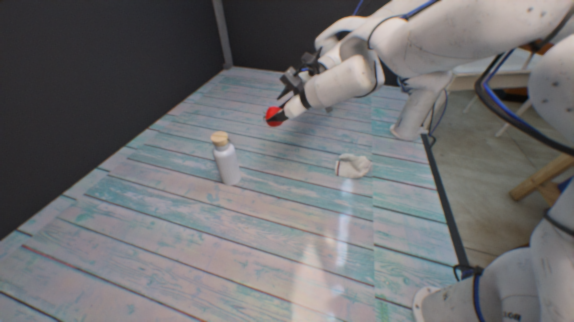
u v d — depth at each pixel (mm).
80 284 502
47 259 544
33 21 554
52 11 585
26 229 604
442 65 265
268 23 1247
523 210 1567
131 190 706
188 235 592
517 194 1606
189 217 633
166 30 955
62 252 557
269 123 590
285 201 677
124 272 522
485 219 1511
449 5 224
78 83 676
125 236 589
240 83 1311
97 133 761
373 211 653
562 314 174
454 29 219
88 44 681
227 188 714
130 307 470
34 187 624
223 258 548
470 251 1345
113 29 743
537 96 164
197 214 641
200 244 574
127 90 836
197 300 480
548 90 154
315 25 1183
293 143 889
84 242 576
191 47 1127
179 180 738
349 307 472
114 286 500
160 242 577
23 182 598
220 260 544
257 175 757
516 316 248
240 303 476
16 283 503
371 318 458
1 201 564
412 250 566
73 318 455
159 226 612
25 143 586
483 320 291
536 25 191
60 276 515
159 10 901
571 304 171
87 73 694
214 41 1307
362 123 999
